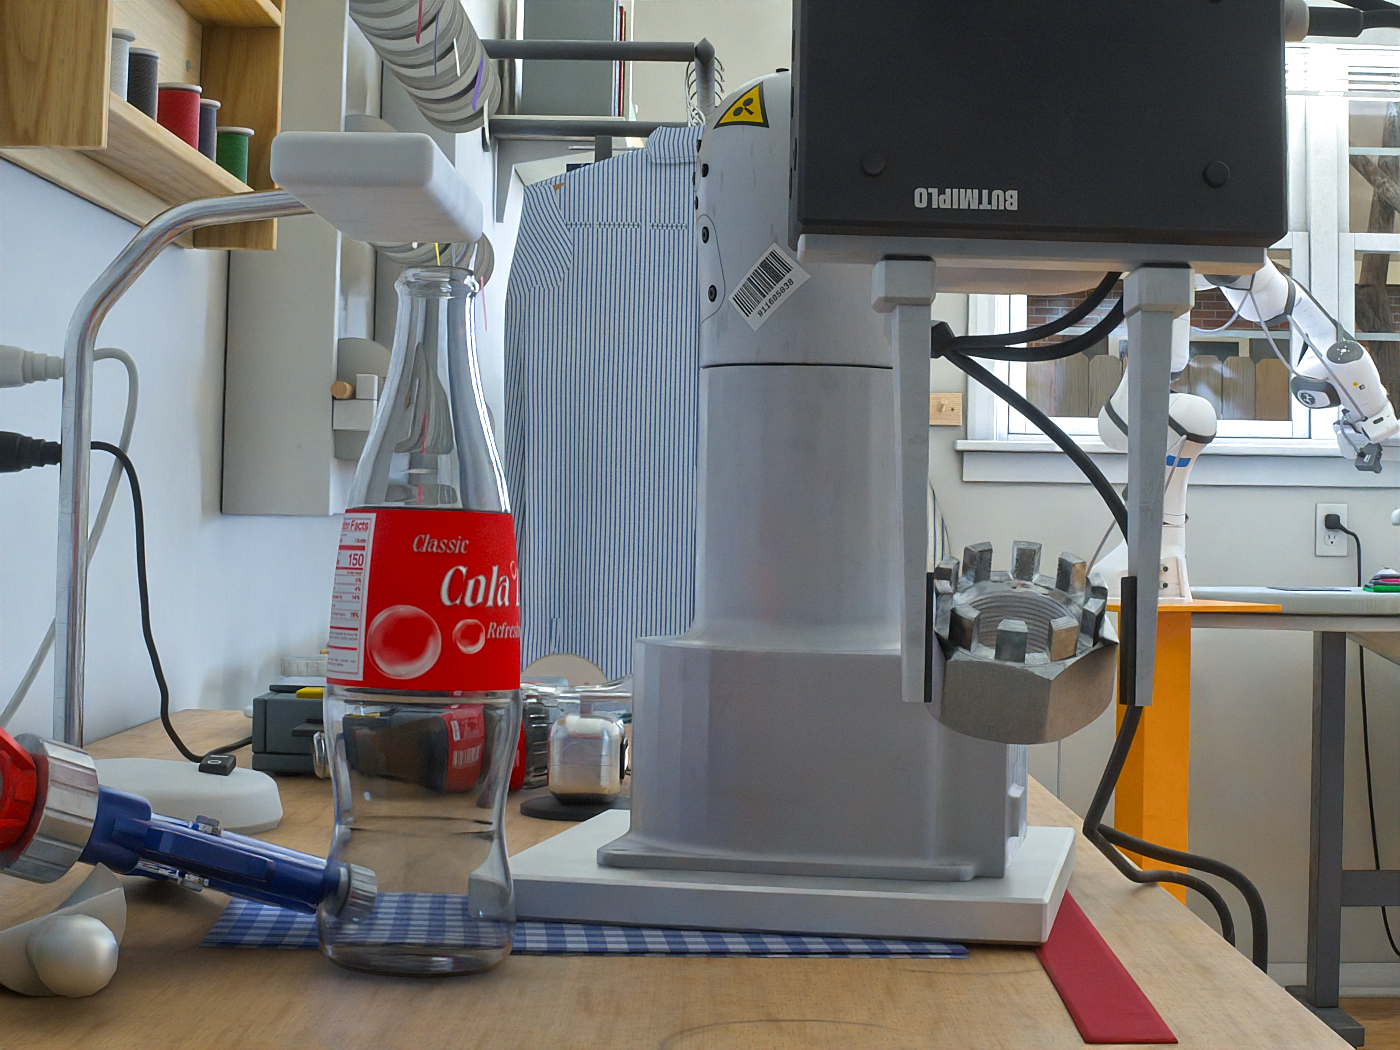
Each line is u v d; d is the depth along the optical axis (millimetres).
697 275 3107
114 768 1030
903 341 615
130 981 697
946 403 5324
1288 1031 656
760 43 5475
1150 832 4514
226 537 1800
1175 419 4527
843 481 863
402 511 722
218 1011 660
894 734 827
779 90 888
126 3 1431
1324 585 5365
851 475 865
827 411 864
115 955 636
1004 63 610
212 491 1748
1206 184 607
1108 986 718
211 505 1745
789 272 867
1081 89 609
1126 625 612
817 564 860
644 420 3091
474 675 719
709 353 889
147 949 749
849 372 867
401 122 2566
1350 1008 5143
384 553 720
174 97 1424
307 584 2163
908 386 614
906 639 608
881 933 790
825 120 607
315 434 1777
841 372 866
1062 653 607
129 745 1377
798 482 862
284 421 1779
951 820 830
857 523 864
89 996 673
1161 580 4539
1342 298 5488
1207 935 813
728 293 880
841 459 864
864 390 869
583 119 3751
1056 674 605
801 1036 648
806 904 796
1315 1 5446
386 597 717
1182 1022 669
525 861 847
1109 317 886
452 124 2457
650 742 866
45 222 1298
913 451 613
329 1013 663
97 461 1418
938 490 5394
